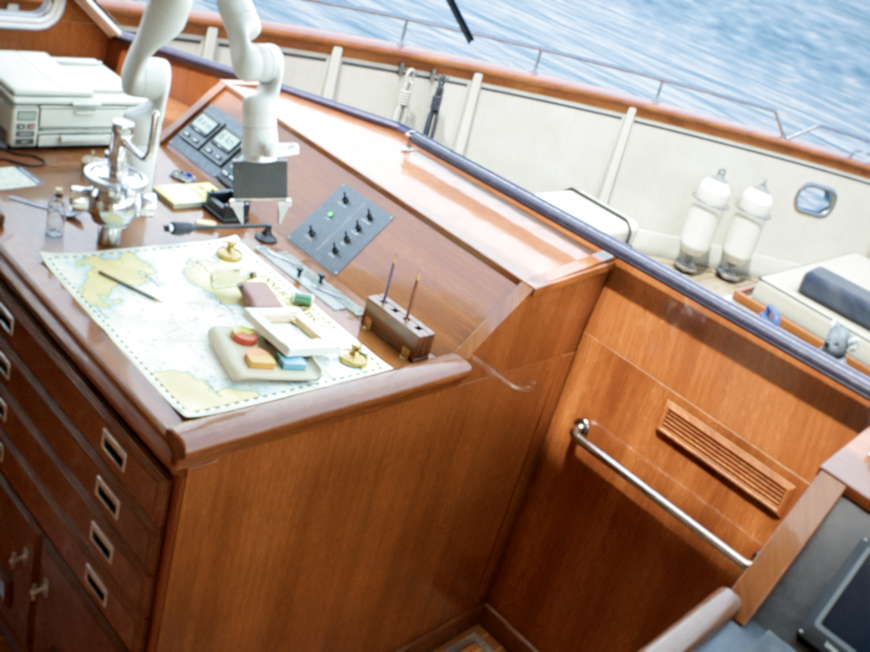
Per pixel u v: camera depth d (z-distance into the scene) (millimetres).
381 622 2331
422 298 2180
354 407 1789
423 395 1980
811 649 1513
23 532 2027
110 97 2532
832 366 1944
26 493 1986
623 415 2325
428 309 2159
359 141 2670
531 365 2264
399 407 1942
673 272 2247
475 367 2083
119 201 2022
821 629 1509
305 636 2100
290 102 2844
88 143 2525
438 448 2132
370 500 2029
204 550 1704
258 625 1944
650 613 2346
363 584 2177
